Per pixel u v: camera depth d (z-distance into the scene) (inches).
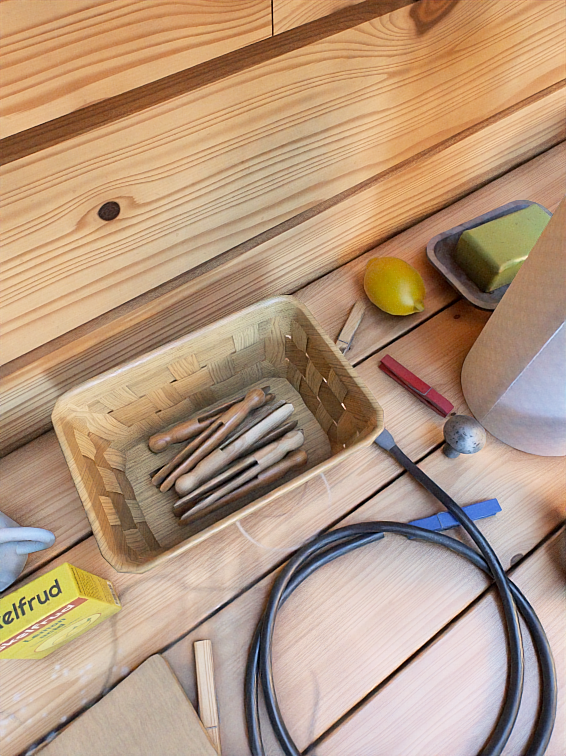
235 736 12.26
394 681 12.81
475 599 14.30
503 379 14.30
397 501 15.11
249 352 15.85
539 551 14.36
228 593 13.87
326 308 18.73
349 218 17.84
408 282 16.96
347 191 17.01
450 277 18.41
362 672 12.91
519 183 22.06
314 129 13.66
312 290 19.16
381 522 14.19
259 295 18.05
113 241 12.42
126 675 12.98
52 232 11.24
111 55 9.27
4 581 13.51
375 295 17.61
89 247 12.13
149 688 12.34
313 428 16.14
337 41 12.00
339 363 13.87
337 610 13.64
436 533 13.91
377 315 18.55
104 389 13.81
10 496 15.27
